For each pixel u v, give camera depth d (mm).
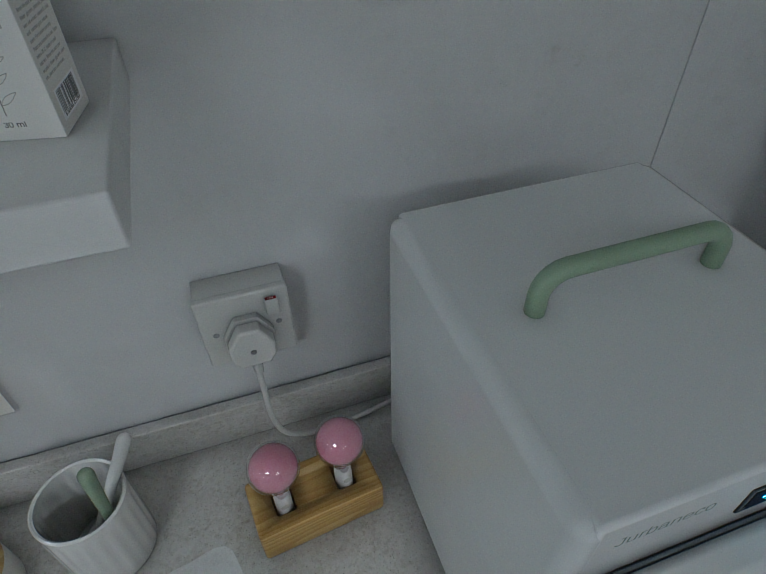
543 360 323
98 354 532
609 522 252
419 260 394
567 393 305
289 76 420
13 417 548
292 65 415
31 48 235
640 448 280
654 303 356
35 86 243
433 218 429
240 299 499
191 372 589
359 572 550
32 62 236
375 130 474
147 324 528
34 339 497
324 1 393
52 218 224
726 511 300
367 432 668
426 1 417
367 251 560
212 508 601
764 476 278
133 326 524
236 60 400
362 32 416
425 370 428
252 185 469
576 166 579
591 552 264
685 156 625
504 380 313
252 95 420
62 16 348
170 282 506
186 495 613
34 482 595
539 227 418
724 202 705
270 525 540
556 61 489
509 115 509
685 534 303
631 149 590
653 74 534
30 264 234
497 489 335
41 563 562
